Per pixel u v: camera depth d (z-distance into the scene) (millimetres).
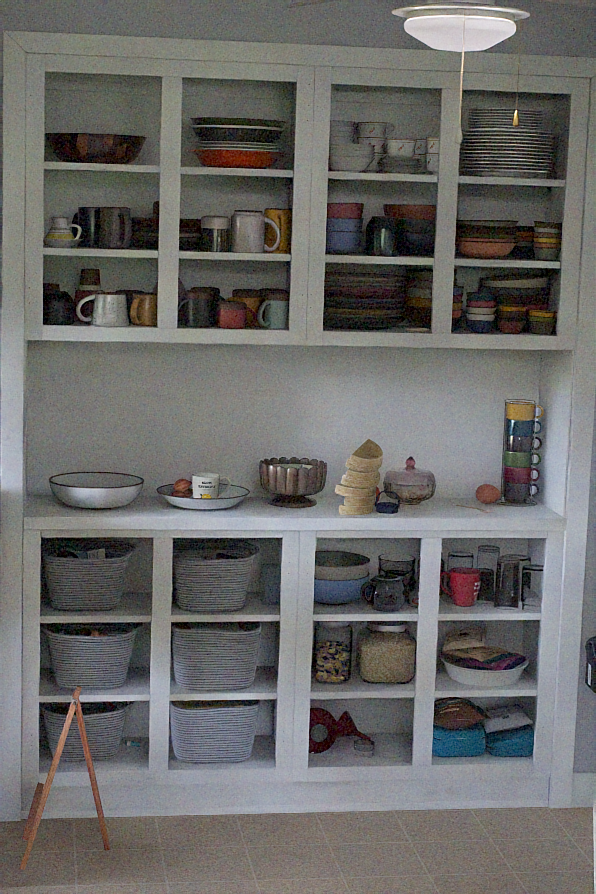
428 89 4823
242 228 4549
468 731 4905
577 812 4877
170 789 4749
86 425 4842
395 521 4690
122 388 4841
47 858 4416
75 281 4771
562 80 4585
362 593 4770
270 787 4792
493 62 4536
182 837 4590
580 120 4610
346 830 4679
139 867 4376
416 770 4832
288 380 4909
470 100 4846
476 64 4530
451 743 4890
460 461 5024
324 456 4960
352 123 4723
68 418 4831
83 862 4397
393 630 4866
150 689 4680
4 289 4437
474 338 4661
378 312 4648
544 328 4716
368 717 5103
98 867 4367
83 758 4757
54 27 4370
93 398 4833
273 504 4811
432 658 4787
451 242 4609
